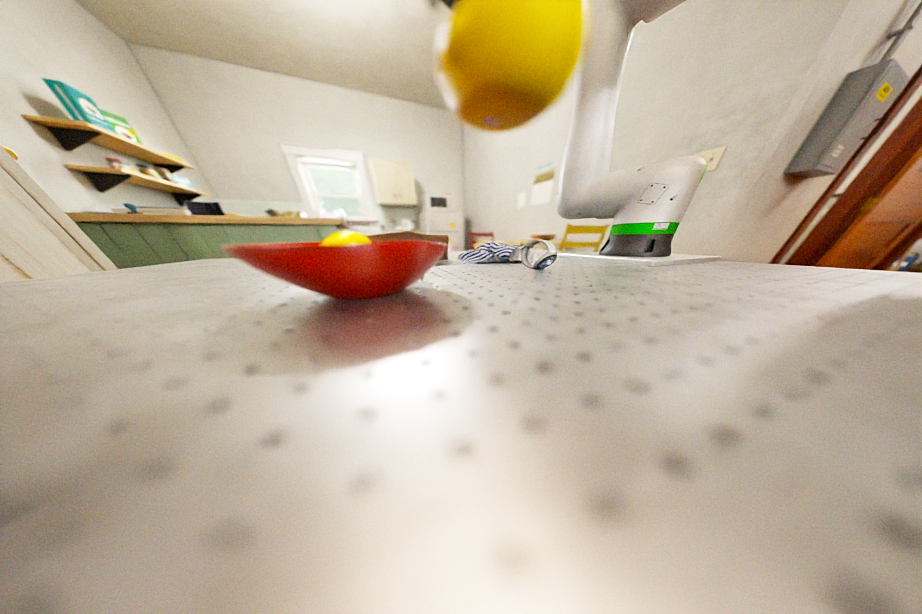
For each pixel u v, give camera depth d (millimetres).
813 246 1882
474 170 3056
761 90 873
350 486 51
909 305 178
